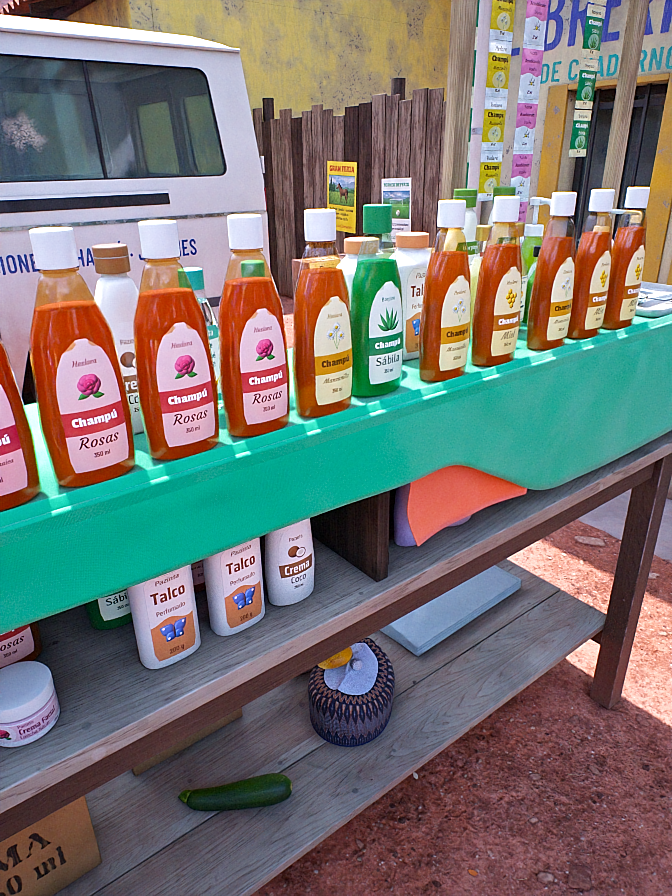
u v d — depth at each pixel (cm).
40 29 258.1
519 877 125.7
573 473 101.6
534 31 111.8
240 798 111.8
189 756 124.1
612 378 99.2
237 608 74.8
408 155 478.3
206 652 73.4
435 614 157.0
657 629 190.6
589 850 130.1
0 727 60.5
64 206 276.6
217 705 77.9
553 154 260.0
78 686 68.9
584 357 92.9
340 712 121.5
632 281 98.5
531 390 87.0
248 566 73.8
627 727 158.2
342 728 123.0
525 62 113.0
